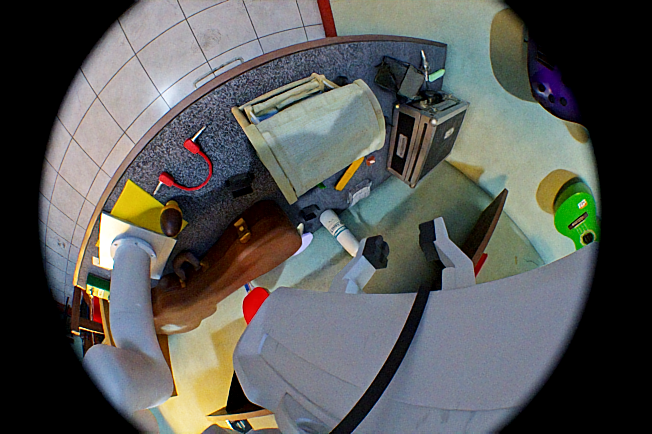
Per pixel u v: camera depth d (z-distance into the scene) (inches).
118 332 2.87
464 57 9.65
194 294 11.66
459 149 21.48
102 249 5.14
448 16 6.01
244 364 2.40
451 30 7.67
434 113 12.22
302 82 8.41
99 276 5.38
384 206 24.03
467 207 20.21
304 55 7.37
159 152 6.35
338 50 7.94
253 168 11.70
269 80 7.69
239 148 9.91
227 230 13.53
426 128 13.08
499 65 6.02
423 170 18.40
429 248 2.78
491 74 8.05
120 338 2.80
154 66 11.36
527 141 8.55
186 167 8.25
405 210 22.86
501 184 16.29
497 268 14.05
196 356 16.17
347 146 7.16
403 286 17.64
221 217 12.78
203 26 11.58
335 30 22.13
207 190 10.38
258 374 2.10
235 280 13.34
